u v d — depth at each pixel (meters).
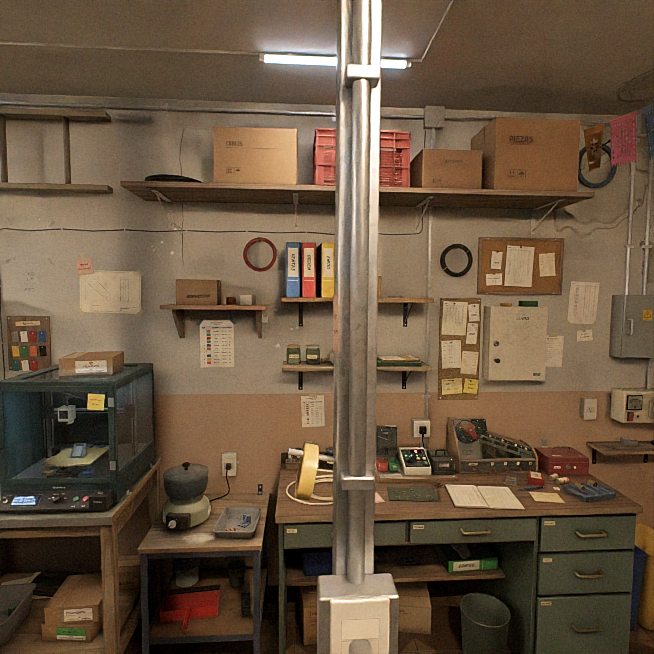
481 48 1.677
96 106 2.099
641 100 2.112
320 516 1.737
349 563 0.540
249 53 1.710
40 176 2.121
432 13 1.471
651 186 2.309
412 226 2.259
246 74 1.889
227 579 2.208
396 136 1.928
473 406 2.347
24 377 1.756
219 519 1.943
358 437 0.525
